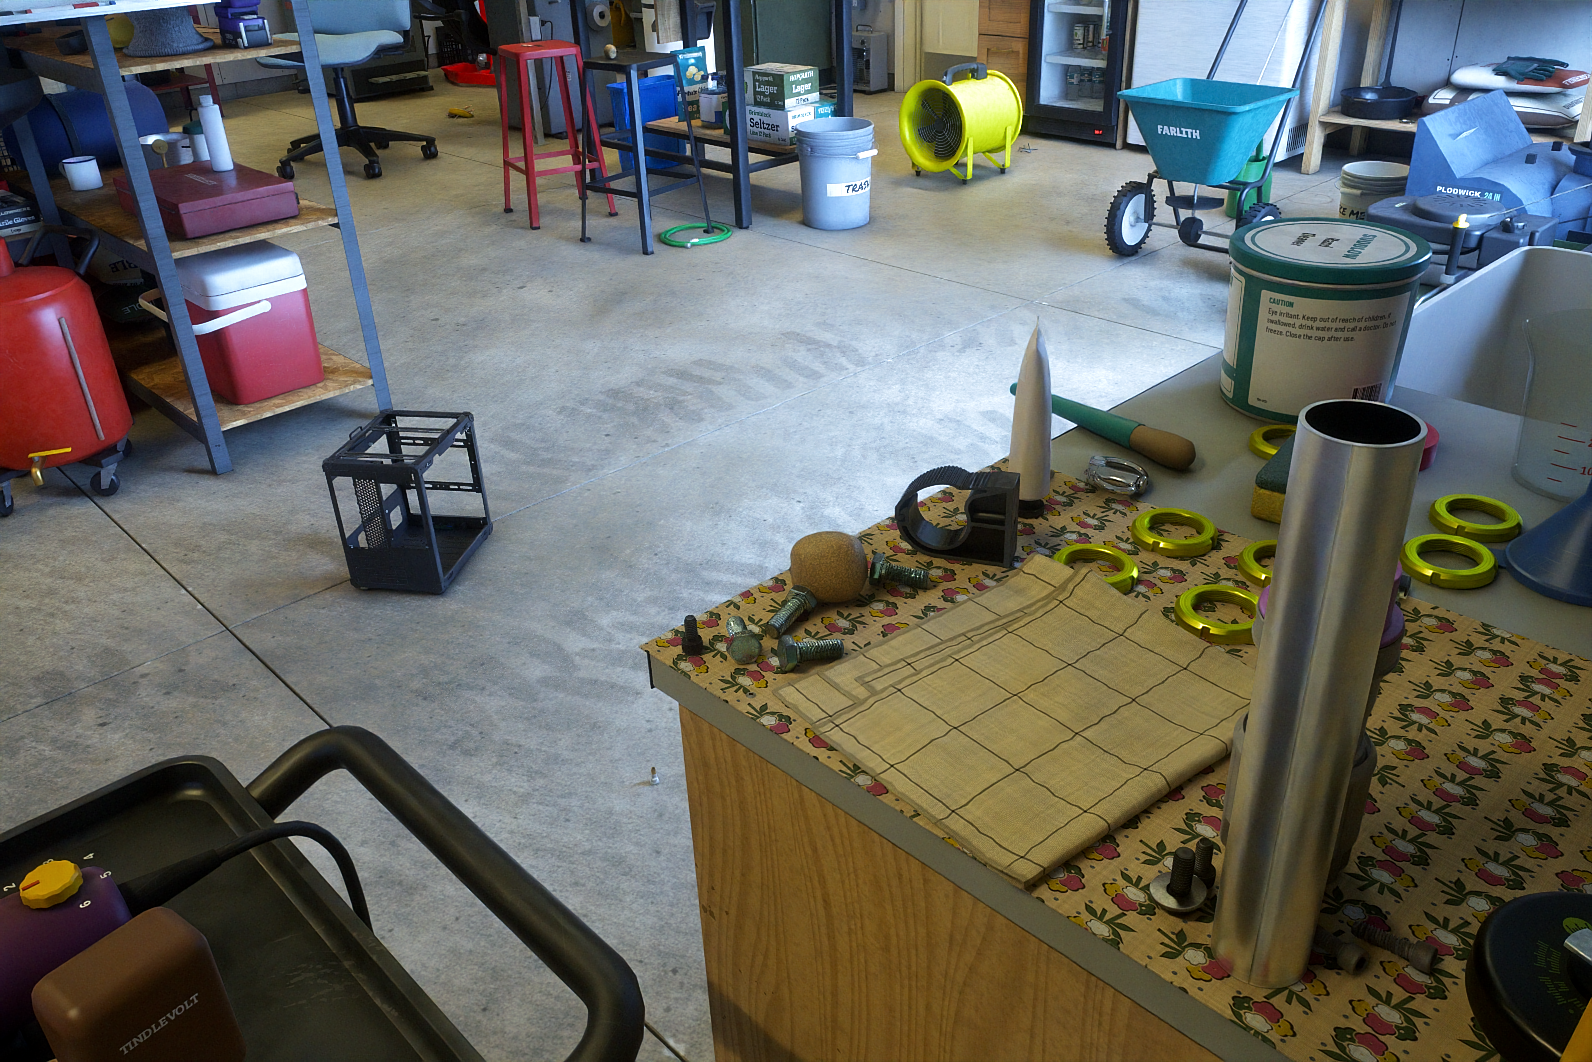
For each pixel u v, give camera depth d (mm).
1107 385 3365
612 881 1815
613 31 8572
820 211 4803
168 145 3504
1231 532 865
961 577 825
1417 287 970
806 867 725
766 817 738
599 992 563
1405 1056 492
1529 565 789
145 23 2800
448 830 657
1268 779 478
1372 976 527
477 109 7473
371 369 3280
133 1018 388
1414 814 612
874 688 714
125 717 2217
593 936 591
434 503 2908
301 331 3202
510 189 5634
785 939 775
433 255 4740
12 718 2228
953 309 3958
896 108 6967
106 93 2654
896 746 669
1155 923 557
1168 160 4040
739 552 2648
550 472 3029
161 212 2989
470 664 2320
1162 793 623
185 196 2955
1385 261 948
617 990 562
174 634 2452
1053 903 570
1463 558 822
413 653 2360
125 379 3427
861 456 3038
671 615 2440
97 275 3620
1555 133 4719
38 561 2737
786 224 4926
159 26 2805
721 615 795
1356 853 590
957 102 5171
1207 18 5292
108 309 3679
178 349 2947
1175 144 3979
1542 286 1482
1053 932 577
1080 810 614
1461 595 783
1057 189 5239
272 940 651
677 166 5908
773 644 764
